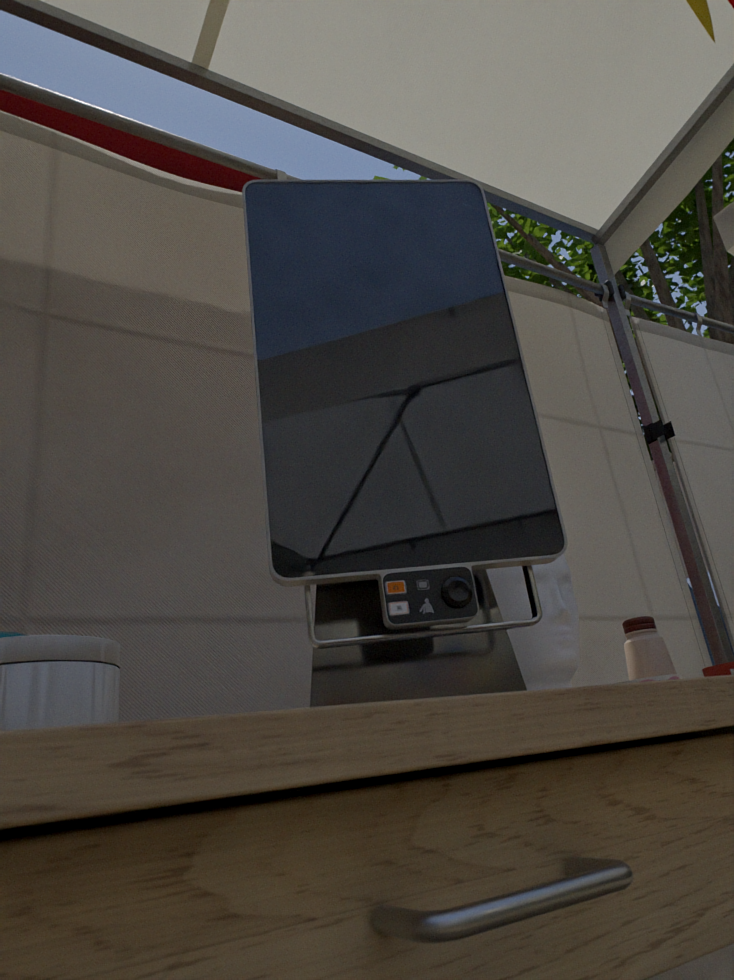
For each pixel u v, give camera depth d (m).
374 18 1.430
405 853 0.260
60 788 0.186
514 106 1.664
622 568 1.523
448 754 0.251
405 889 0.255
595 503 1.563
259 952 0.222
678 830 0.334
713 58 1.690
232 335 1.218
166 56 1.385
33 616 0.886
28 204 1.111
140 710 0.907
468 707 0.263
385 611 0.395
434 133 1.674
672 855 0.326
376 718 0.242
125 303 1.132
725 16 1.614
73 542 0.947
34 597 0.895
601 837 0.309
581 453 1.607
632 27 1.578
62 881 0.203
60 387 1.021
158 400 1.096
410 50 1.499
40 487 0.952
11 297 1.035
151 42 1.377
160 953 0.209
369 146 1.627
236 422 1.154
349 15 1.415
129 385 1.080
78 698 0.416
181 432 1.095
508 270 9.064
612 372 1.806
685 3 1.565
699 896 0.325
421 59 1.520
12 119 1.161
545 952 0.274
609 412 1.730
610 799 0.320
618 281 9.123
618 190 1.945
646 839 0.322
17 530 0.915
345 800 0.256
